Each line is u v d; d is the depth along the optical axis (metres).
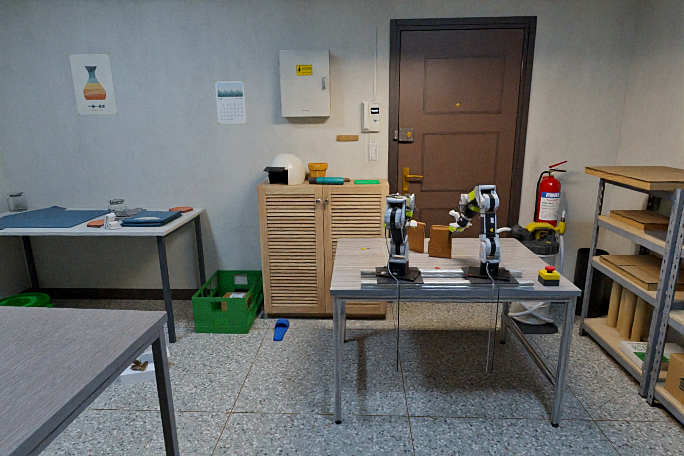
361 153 3.208
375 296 1.940
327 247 3.036
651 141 2.749
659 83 2.675
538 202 3.127
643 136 2.827
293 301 3.156
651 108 2.749
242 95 3.144
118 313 1.290
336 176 3.259
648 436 2.012
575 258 3.328
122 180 3.348
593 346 2.792
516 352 2.733
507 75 3.025
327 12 2.980
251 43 3.054
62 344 1.116
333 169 3.247
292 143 3.214
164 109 3.197
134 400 2.313
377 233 2.996
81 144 3.293
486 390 2.361
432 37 2.987
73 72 3.161
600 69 2.986
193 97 3.166
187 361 2.677
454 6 2.932
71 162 3.331
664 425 2.081
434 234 2.318
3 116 3.268
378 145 3.187
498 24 2.940
